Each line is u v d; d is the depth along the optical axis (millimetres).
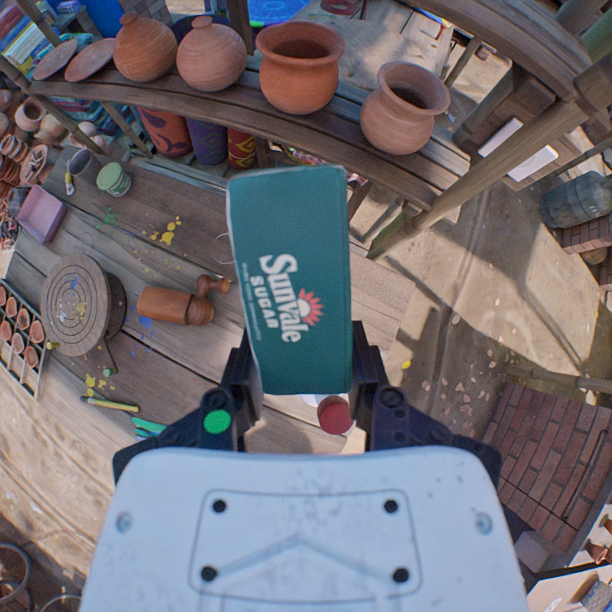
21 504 1009
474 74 1511
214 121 299
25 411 1106
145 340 469
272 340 96
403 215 640
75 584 961
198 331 478
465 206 1372
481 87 1497
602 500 430
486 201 1388
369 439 93
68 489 1081
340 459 55
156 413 458
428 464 51
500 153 169
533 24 88
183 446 75
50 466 1085
